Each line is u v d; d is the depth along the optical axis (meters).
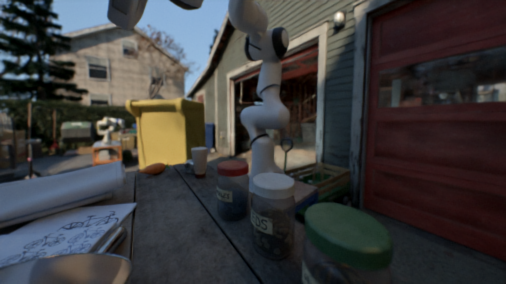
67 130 4.508
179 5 0.428
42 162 3.816
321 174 2.011
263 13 0.605
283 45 0.647
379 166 1.691
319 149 2.106
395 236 1.377
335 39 1.909
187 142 2.124
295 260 0.239
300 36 2.282
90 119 5.396
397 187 1.587
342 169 1.799
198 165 0.565
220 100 4.645
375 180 1.734
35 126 4.660
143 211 0.368
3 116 4.207
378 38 1.660
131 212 0.365
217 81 4.765
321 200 1.397
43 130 4.808
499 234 1.141
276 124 0.649
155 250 0.257
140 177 0.589
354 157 1.764
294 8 2.383
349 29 1.786
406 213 1.531
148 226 0.316
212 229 0.307
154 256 0.246
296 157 4.333
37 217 0.317
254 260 0.239
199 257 0.244
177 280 0.209
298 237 0.286
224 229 0.308
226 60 4.241
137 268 0.226
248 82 5.506
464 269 1.071
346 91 1.835
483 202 1.190
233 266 0.229
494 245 1.152
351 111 1.793
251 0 0.525
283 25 2.576
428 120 1.394
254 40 0.686
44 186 0.346
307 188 0.733
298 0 2.317
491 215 1.164
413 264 1.109
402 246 1.267
